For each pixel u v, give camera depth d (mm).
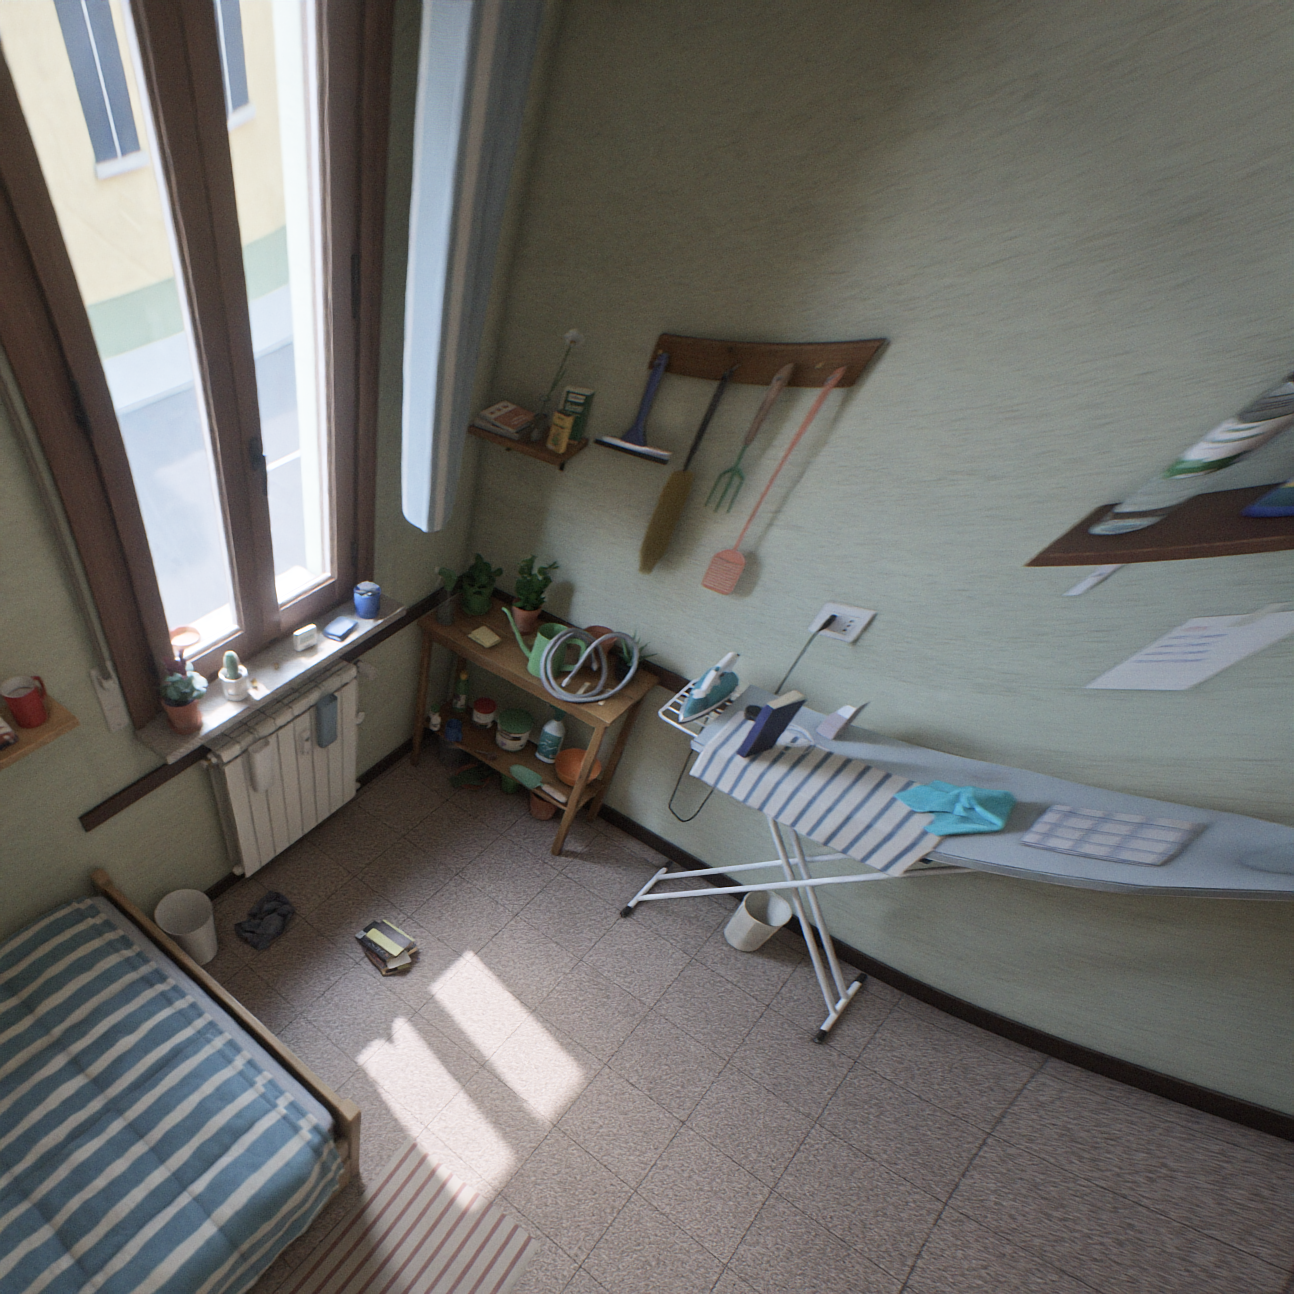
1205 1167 2372
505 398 2380
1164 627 1875
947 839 1920
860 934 2629
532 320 2230
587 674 2568
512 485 2526
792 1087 2450
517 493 2530
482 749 3082
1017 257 1759
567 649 2653
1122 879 1833
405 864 3037
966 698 2049
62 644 1793
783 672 2264
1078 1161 2352
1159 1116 2440
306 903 2928
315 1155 1800
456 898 2930
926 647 2030
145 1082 1889
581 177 2064
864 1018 2596
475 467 2563
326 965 2757
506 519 2621
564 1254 2163
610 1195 2258
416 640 2935
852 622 2075
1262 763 1951
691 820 2844
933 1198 2264
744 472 2057
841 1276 2136
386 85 1738
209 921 2593
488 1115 2411
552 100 2072
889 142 1794
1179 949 2209
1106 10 1688
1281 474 1759
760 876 2772
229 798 2490
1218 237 1695
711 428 2059
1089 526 1787
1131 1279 2204
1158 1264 2230
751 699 2266
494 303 2230
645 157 1984
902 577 1983
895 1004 2627
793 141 1853
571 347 2189
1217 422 1751
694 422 2076
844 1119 2388
